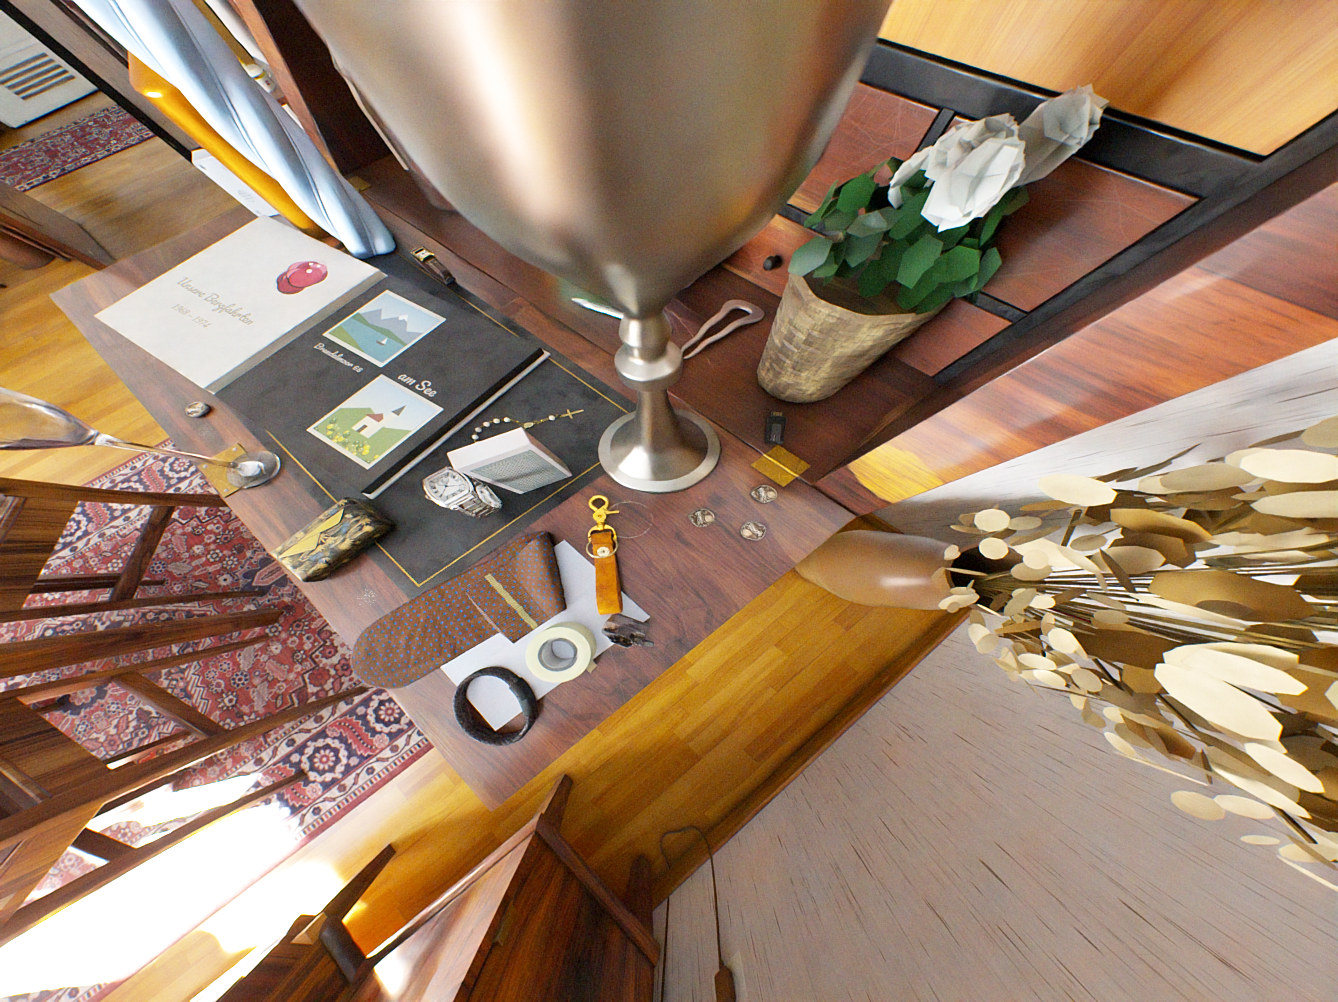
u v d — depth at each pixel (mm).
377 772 909
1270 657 143
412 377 316
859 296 201
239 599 1066
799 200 254
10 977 818
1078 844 443
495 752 235
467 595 265
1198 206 150
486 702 244
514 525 282
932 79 168
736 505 279
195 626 853
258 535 291
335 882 847
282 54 338
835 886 578
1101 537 308
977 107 167
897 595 573
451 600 264
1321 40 112
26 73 1861
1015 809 513
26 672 634
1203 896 357
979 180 117
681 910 721
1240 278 107
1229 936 330
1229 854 368
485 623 258
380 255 384
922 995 419
